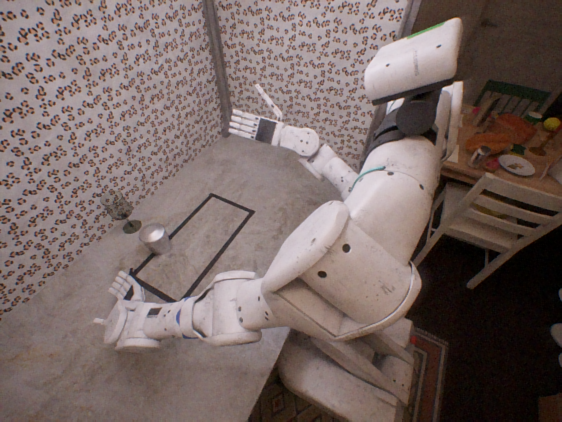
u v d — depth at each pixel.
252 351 0.803
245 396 0.730
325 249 0.268
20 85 0.672
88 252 1.010
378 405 1.058
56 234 0.888
